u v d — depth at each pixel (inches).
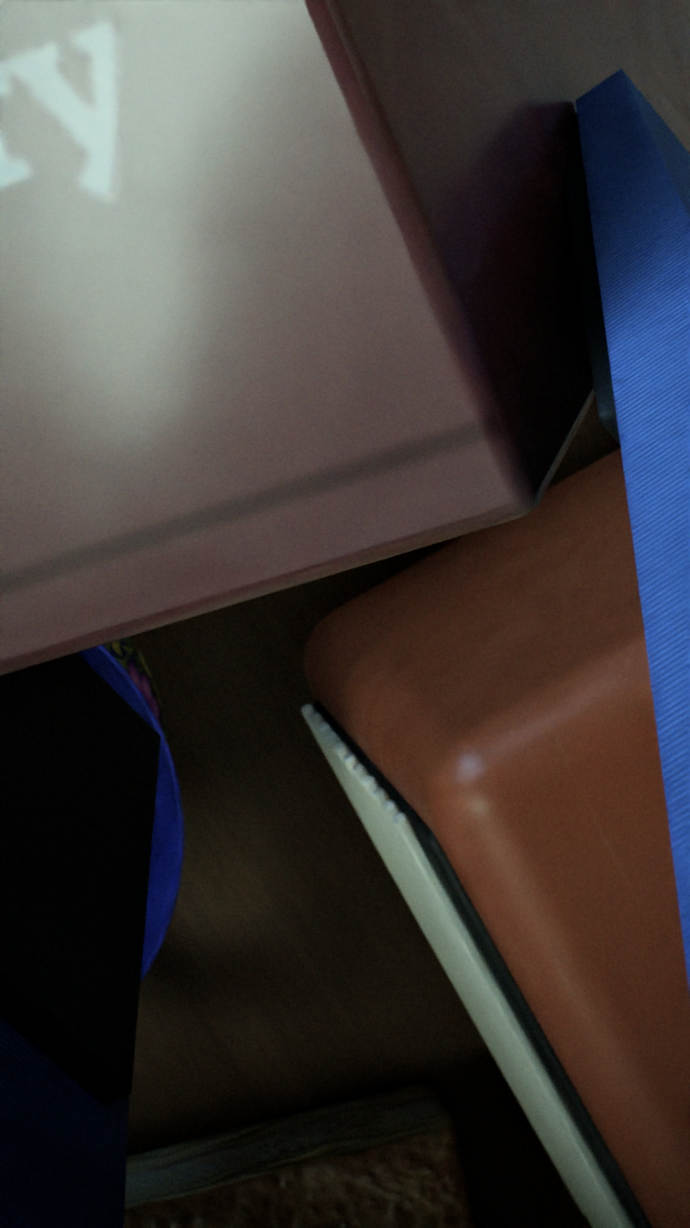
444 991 24.43
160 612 5.33
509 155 5.53
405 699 19.49
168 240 5.07
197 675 23.78
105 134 5.03
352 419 5.11
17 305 5.18
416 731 18.73
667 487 4.49
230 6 4.90
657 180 5.45
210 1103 24.08
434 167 5.10
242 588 5.28
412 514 5.15
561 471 24.28
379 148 4.94
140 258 5.10
